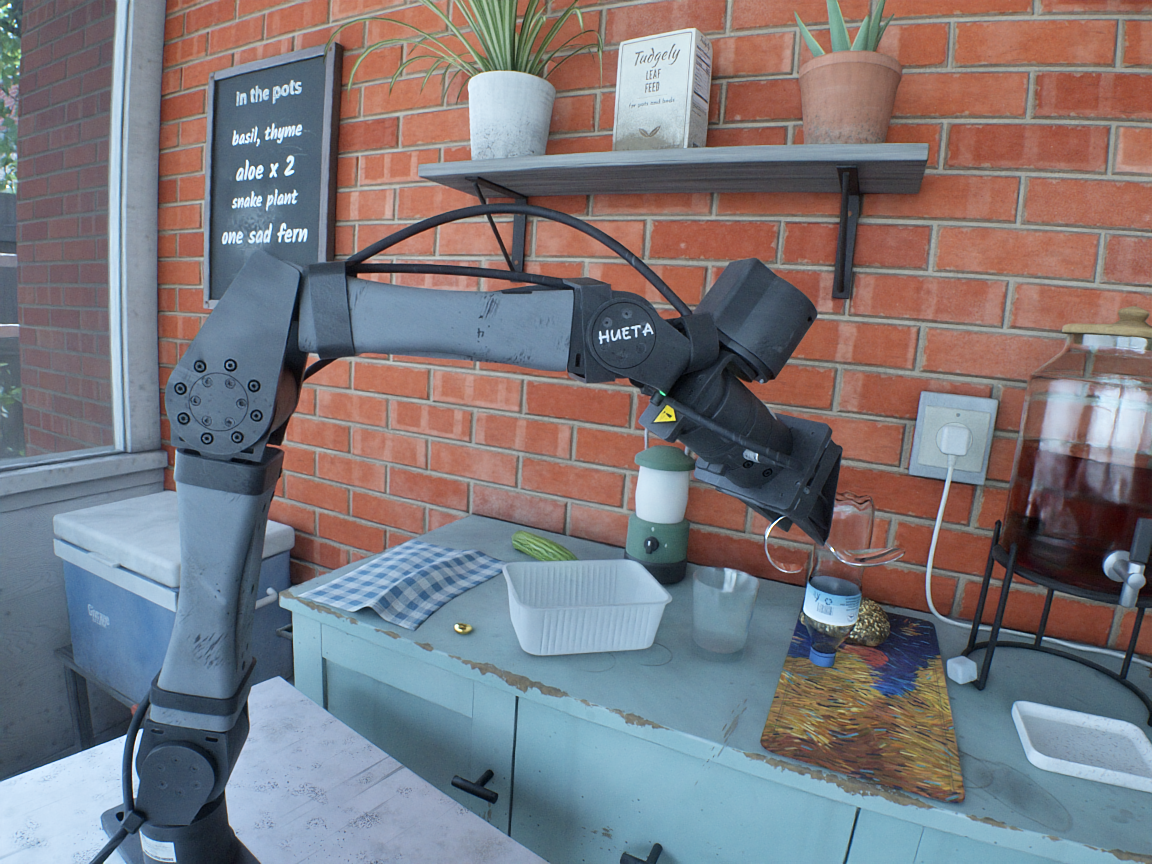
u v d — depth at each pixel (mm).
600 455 1106
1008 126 779
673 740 597
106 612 1256
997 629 665
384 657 772
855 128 742
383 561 960
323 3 1265
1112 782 511
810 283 920
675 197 994
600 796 656
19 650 1406
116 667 1270
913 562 900
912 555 899
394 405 1298
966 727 611
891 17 763
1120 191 729
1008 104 775
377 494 1353
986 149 795
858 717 623
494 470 1207
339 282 378
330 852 492
